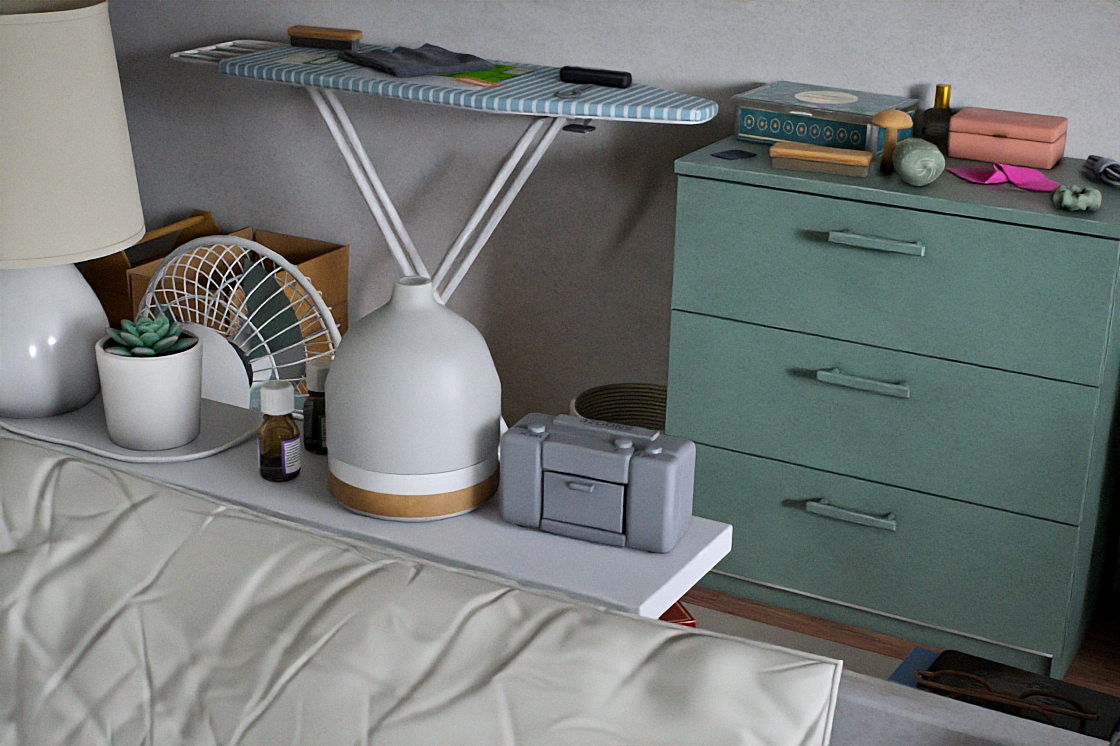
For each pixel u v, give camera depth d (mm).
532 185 3631
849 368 2936
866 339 2906
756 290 2975
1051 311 2742
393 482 1140
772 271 2951
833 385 2960
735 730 894
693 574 1118
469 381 1139
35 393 1291
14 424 1298
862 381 2888
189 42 3948
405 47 3489
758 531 3116
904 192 2799
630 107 3096
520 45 3546
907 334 2869
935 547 2960
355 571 1006
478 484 1164
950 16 3114
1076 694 1386
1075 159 3057
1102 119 3042
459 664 950
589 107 3105
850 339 2920
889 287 2859
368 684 959
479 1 3561
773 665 904
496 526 1154
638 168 3502
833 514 2988
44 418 1311
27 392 1289
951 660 1432
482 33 3580
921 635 3067
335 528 1149
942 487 2920
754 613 3165
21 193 1212
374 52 3469
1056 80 3060
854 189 2831
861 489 2993
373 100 3757
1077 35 3020
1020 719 981
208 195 4056
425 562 1011
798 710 894
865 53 3209
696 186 2971
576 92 3169
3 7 1315
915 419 2907
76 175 1230
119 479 1109
